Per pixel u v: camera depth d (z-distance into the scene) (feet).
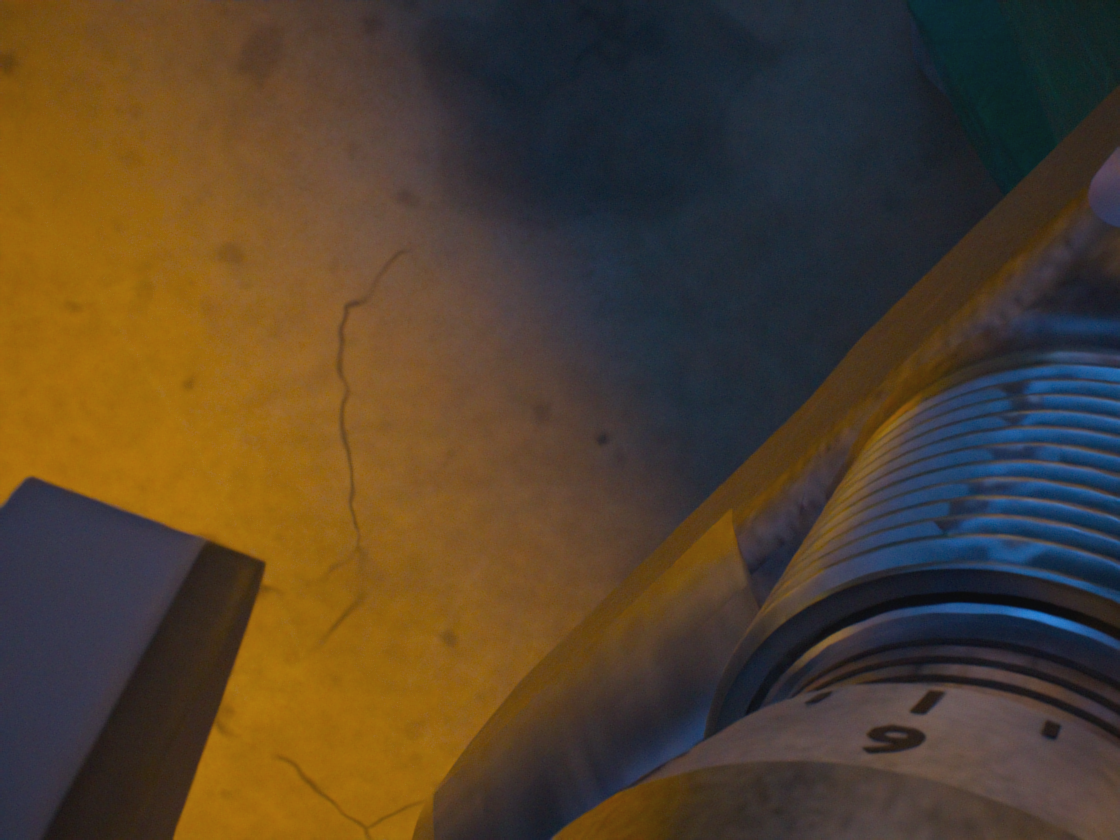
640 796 0.222
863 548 0.275
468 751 0.443
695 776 0.219
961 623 0.262
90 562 0.183
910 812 0.205
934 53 3.254
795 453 0.358
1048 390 0.299
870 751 0.216
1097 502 0.271
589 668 0.399
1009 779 0.214
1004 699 0.236
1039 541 0.261
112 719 0.165
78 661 0.170
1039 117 2.800
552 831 0.399
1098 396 0.293
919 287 0.398
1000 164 2.988
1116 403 0.291
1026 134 2.778
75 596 0.178
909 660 0.258
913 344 0.337
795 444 0.369
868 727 0.224
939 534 0.269
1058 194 0.328
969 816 0.206
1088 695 0.250
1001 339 0.316
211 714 0.204
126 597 0.180
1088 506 0.271
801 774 0.213
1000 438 0.289
